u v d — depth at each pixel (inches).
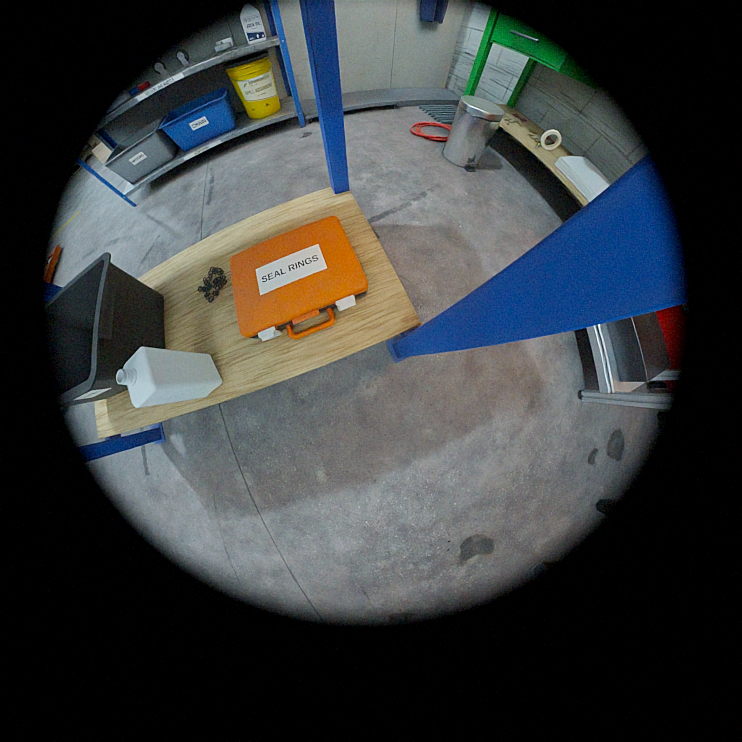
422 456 20.01
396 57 39.63
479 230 30.39
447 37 34.80
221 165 37.78
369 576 14.29
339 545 15.99
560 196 35.40
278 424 21.16
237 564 13.87
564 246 2.48
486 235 30.10
